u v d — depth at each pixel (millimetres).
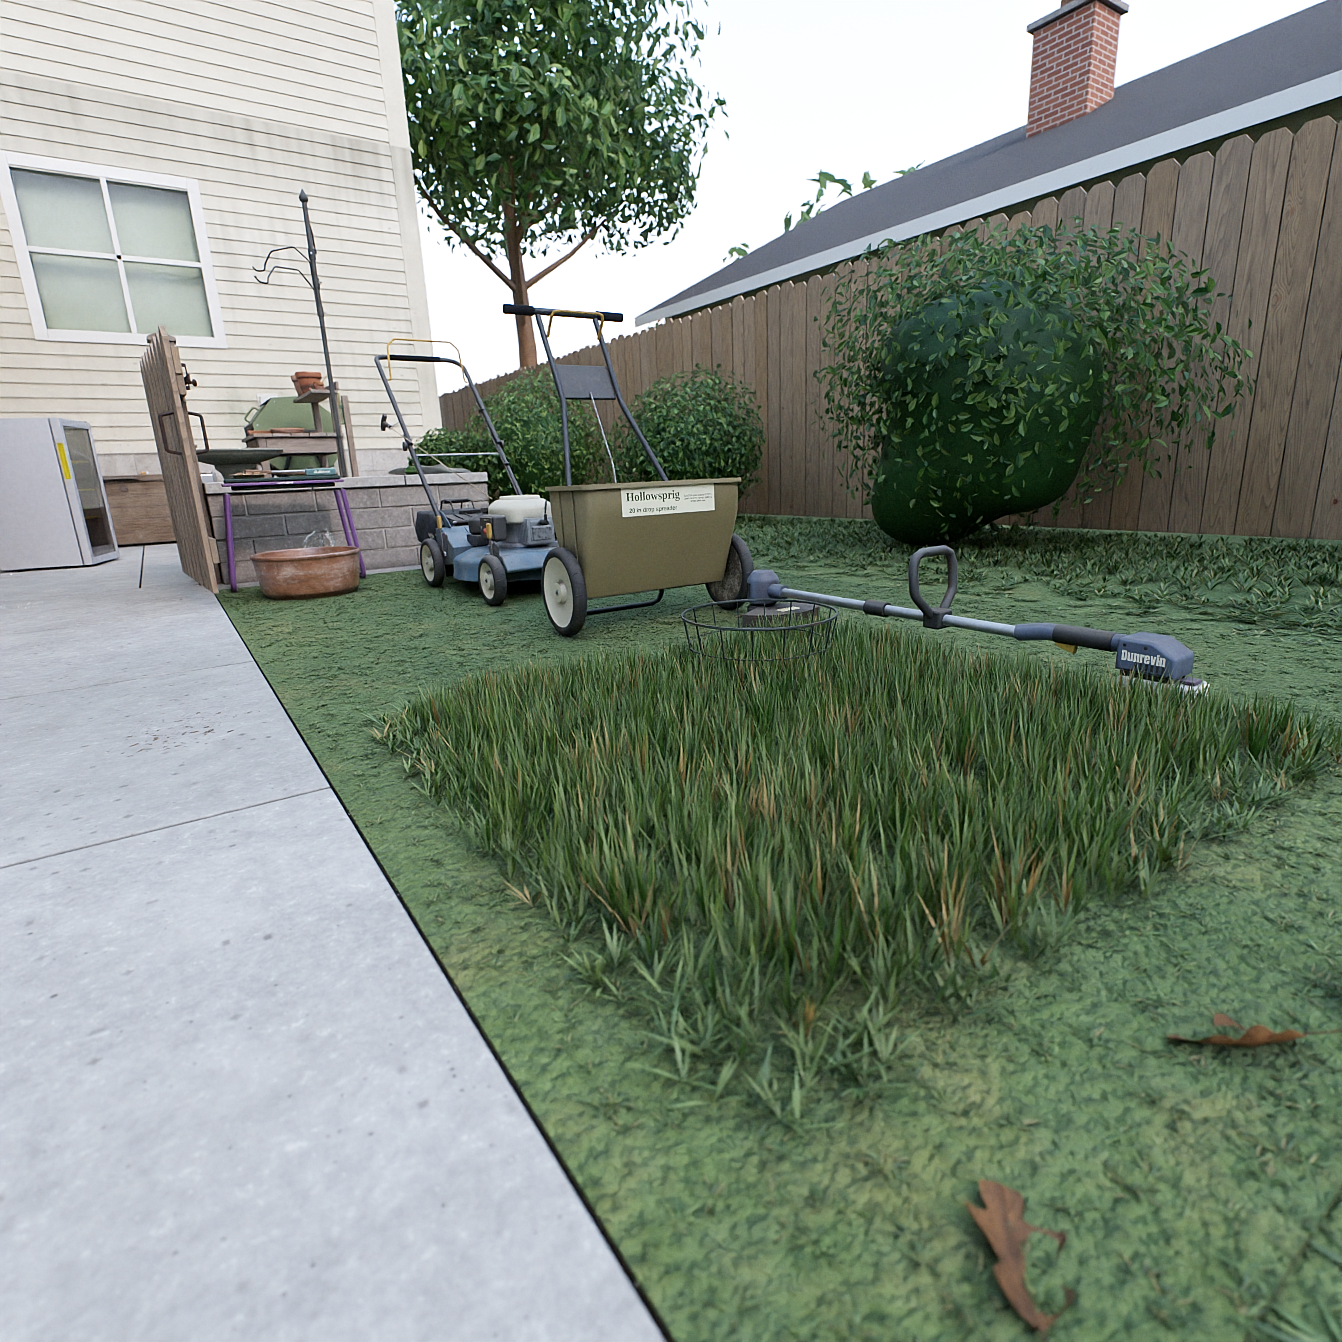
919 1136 514
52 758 1306
